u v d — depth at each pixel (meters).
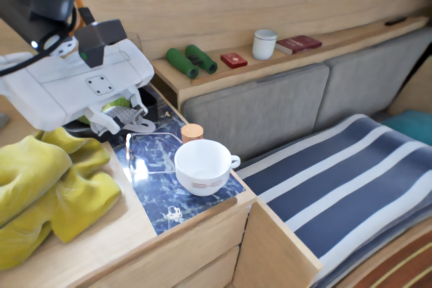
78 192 0.489
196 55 0.891
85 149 0.592
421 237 1.475
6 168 0.462
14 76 0.306
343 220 0.800
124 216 0.511
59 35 0.356
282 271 0.584
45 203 0.463
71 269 0.436
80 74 0.357
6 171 0.459
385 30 1.248
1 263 0.429
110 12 0.794
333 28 1.270
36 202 0.463
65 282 0.423
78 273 0.432
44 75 0.328
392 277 1.301
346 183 0.926
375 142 1.100
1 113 0.710
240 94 0.859
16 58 0.329
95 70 0.371
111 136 0.678
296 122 1.115
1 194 0.425
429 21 1.585
